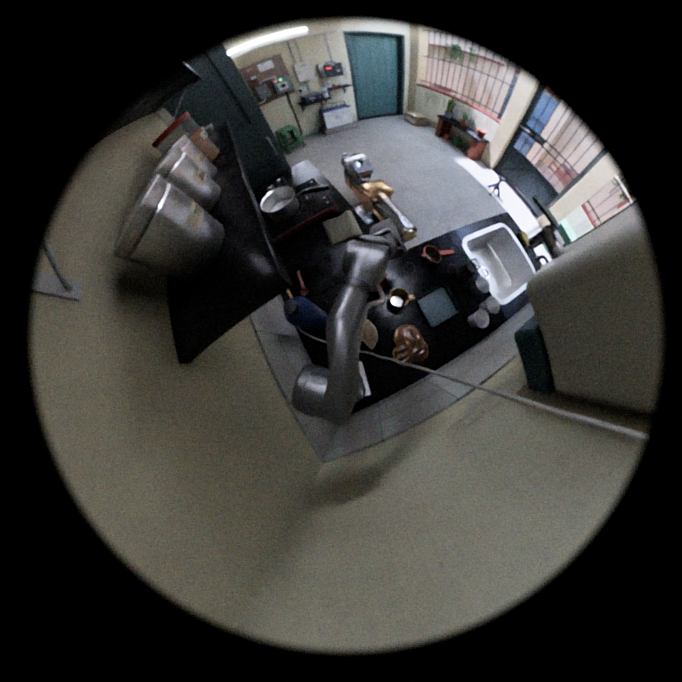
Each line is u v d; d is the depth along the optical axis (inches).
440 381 20.23
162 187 2.70
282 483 9.24
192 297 7.13
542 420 5.22
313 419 18.33
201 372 8.50
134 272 5.03
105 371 2.59
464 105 27.77
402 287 26.78
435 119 53.71
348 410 7.71
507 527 2.05
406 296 24.87
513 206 53.96
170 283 7.62
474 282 23.28
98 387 2.03
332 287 28.19
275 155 28.61
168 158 2.76
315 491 10.68
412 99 47.31
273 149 25.79
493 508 3.32
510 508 2.73
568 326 3.88
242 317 7.21
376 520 6.04
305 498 9.92
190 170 4.50
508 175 49.77
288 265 29.49
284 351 20.60
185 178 4.53
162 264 4.69
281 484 9.10
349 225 27.37
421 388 21.82
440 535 3.57
